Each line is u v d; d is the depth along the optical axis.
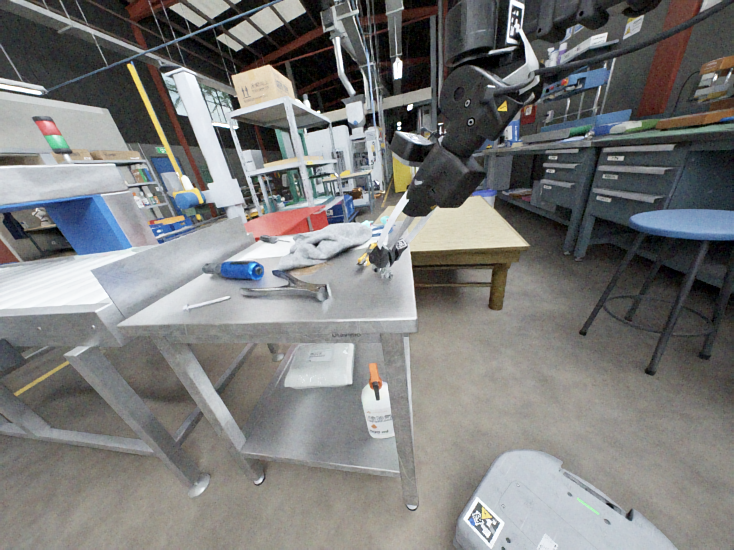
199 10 7.035
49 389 1.421
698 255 0.744
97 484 0.876
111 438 0.780
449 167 0.267
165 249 0.626
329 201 2.674
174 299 0.547
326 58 12.202
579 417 0.809
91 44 5.435
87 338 0.528
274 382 0.918
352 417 0.737
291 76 10.232
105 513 0.788
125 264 0.535
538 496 0.536
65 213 1.084
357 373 0.890
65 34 5.013
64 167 0.938
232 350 1.466
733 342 0.961
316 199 2.770
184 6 6.794
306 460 0.649
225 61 9.716
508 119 0.230
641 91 1.891
